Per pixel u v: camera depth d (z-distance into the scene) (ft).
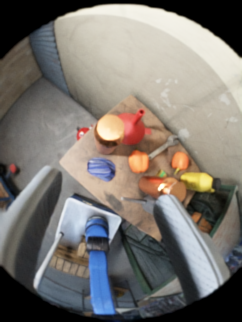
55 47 1.317
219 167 1.442
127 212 1.491
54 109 3.684
